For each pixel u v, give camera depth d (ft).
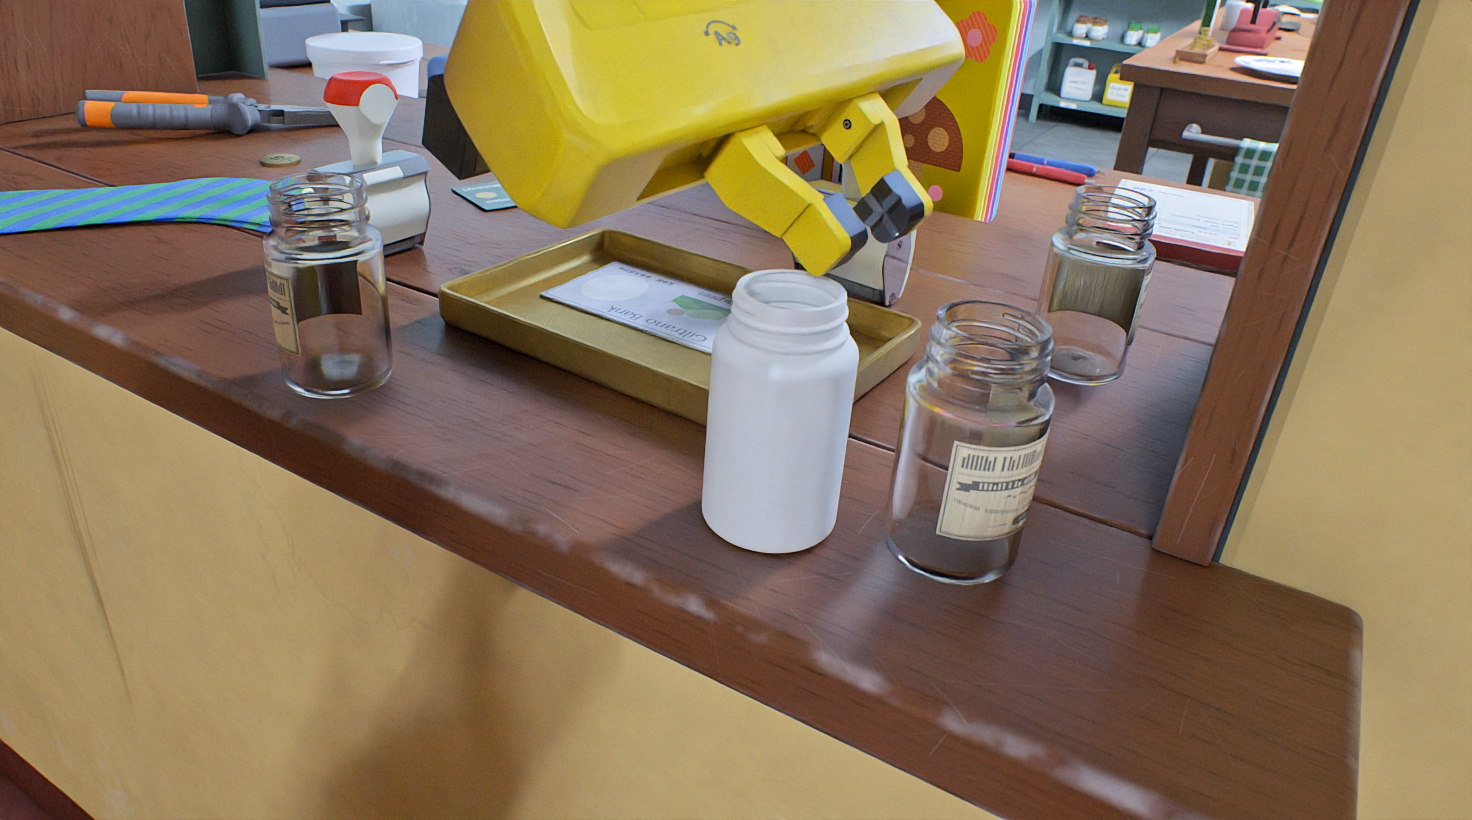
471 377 1.432
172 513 2.564
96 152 2.327
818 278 1.071
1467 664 1.053
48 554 3.163
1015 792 0.896
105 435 2.607
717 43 0.994
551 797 2.103
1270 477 1.090
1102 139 18.059
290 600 2.394
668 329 1.576
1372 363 0.996
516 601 1.907
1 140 2.372
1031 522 1.190
